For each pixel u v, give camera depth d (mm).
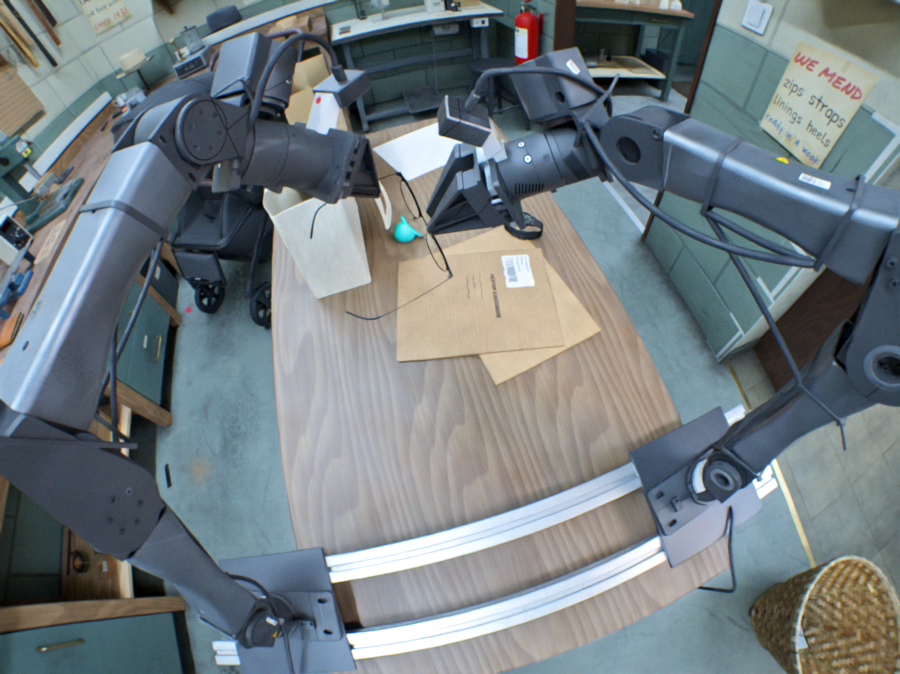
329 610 408
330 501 540
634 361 609
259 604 322
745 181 183
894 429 1043
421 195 854
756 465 301
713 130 212
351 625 440
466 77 2644
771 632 680
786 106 659
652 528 472
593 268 711
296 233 589
